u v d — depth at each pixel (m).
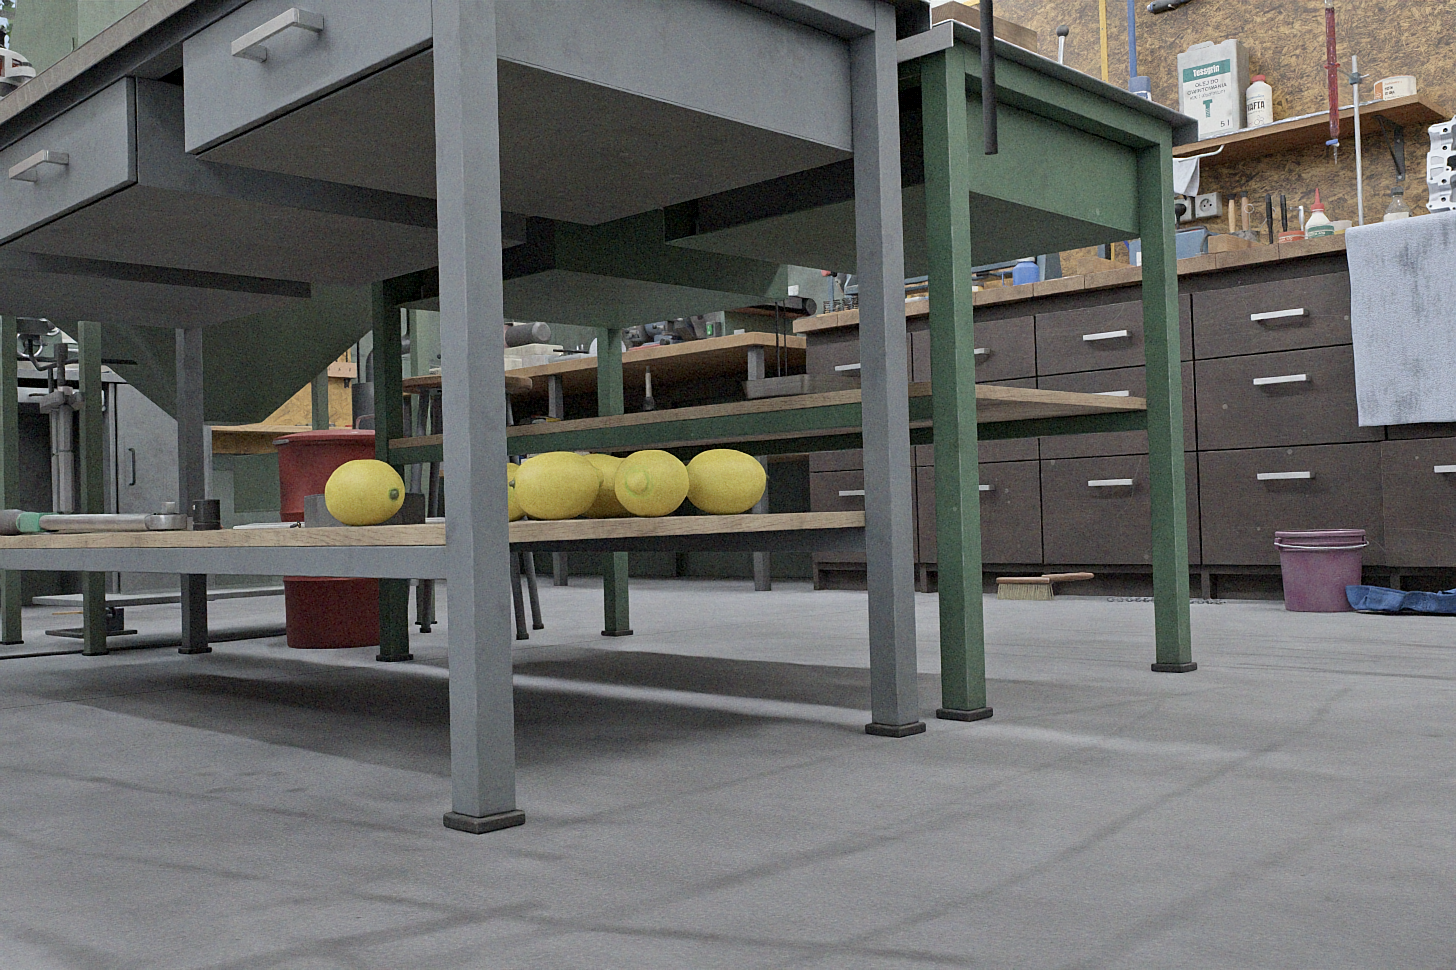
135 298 2.473
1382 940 0.803
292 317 3.302
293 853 1.095
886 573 1.574
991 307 3.968
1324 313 3.288
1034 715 1.692
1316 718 1.605
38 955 0.851
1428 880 0.924
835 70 1.590
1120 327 3.662
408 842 1.121
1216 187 4.083
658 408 5.833
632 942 0.841
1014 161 1.859
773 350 4.654
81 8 2.910
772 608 3.678
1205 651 2.339
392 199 1.912
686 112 1.427
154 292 2.416
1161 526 2.085
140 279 2.309
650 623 3.296
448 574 1.177
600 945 0.837
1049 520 3.816
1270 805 1.162
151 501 4.734
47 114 1.830
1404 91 3.589
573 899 0.940
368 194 1.885
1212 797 1.199
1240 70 3.920
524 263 2.404
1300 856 0.995
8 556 1.955
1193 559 3.521
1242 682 1.935
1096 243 2.168
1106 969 0.767
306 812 1.250
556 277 2.330
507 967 0.802
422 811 1.239
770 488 5.381
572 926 0.878
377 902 0.947
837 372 4.351
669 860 1.038
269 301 2.550
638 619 3.433
